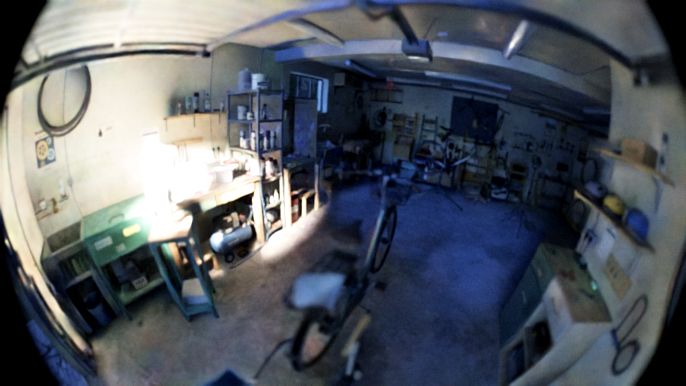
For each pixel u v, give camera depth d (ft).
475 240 9.466
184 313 4.118
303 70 11.228
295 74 11.321
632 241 1.056
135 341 2.830
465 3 1.620
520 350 2.973
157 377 2.280
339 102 15.469
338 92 15.095
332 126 15.452
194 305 4.412
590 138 9.080
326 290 3.118
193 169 6.973
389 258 8.200
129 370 1.931
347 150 14.527
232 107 7.951
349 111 17.166
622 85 1.562
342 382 3.551
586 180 9.524
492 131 14.874
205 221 7.844
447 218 11.642
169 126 5.694
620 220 1.675
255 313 5.193
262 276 6.676
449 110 16.122
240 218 7.582
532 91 8.709
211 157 7.624
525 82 7.671
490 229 10.480
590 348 1.345
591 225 2.974
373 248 5.802
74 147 2.570
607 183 2.511
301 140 11.118
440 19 4.321
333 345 4.565
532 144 12.934
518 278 6.605
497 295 5.958
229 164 7.263
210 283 5.364
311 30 5.700
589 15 0.665
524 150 13.322
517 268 7.196
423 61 5.460
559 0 0.822
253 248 8.043
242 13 2.399
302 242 8.831
